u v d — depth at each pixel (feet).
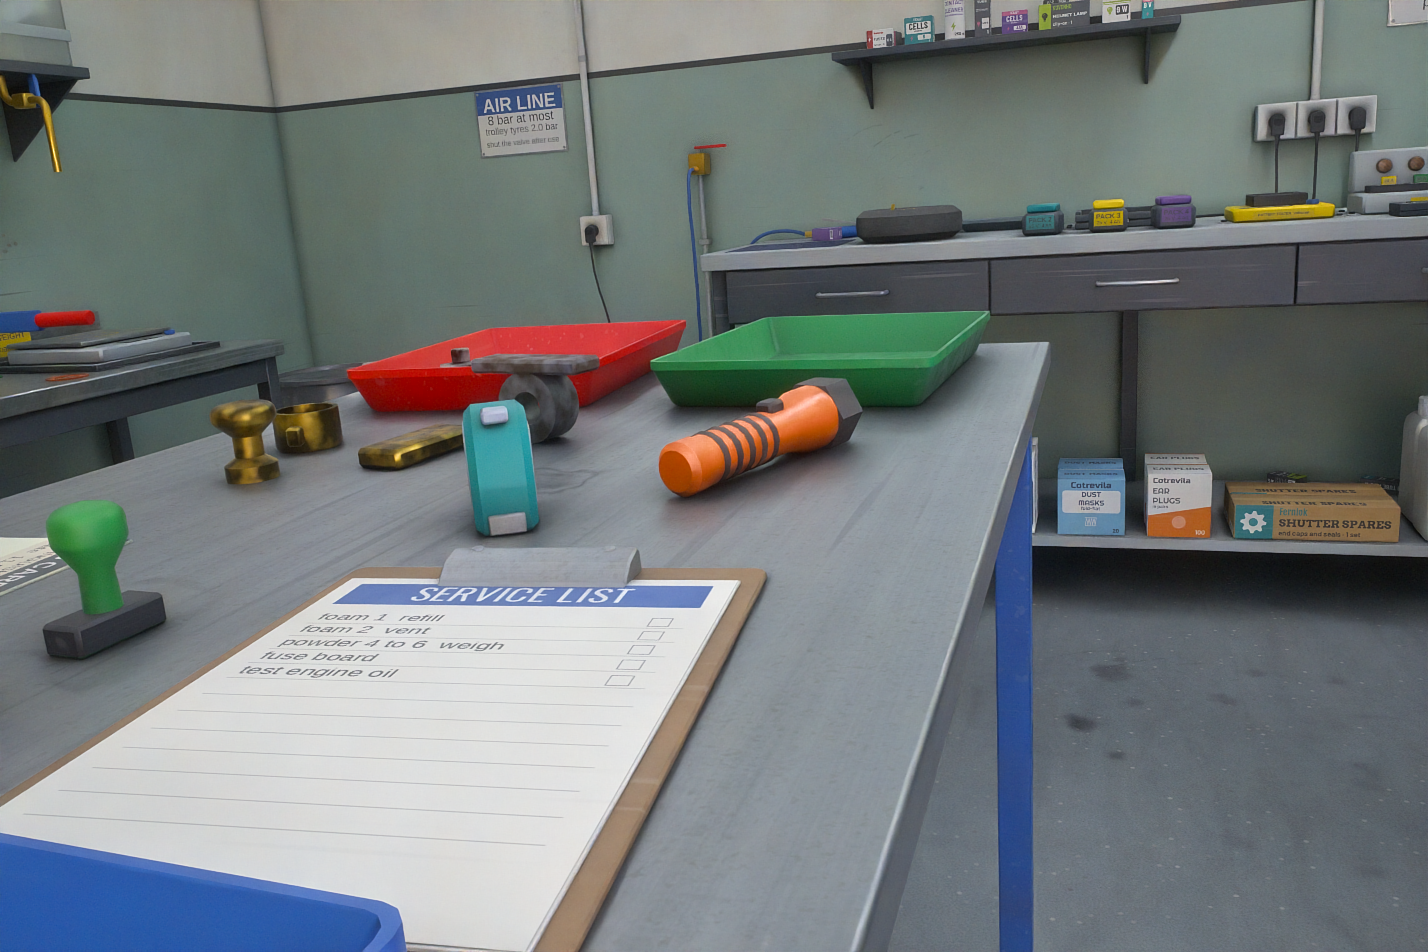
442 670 1.572
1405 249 7.692
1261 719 7.215
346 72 12.079
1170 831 6.076
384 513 2.512
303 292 12.903
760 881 1.074
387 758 1.327
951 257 8.619
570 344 4.715
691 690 1.469
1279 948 5.121
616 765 1.272
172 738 1.420
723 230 11.213
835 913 1.019
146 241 10.794
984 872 5.834
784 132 10.800
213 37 11.582
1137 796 6.436
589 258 11.724
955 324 4.209
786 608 1.771
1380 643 8.197
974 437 2.840
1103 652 8.378
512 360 3.104
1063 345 10.476
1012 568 4.403
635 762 1.279
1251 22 9.400
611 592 1.837
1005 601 4.443
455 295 12.310
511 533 2.272
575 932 0.997
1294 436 10.054
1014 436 2.820
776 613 1.753
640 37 11.013
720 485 2.548
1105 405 10.488
